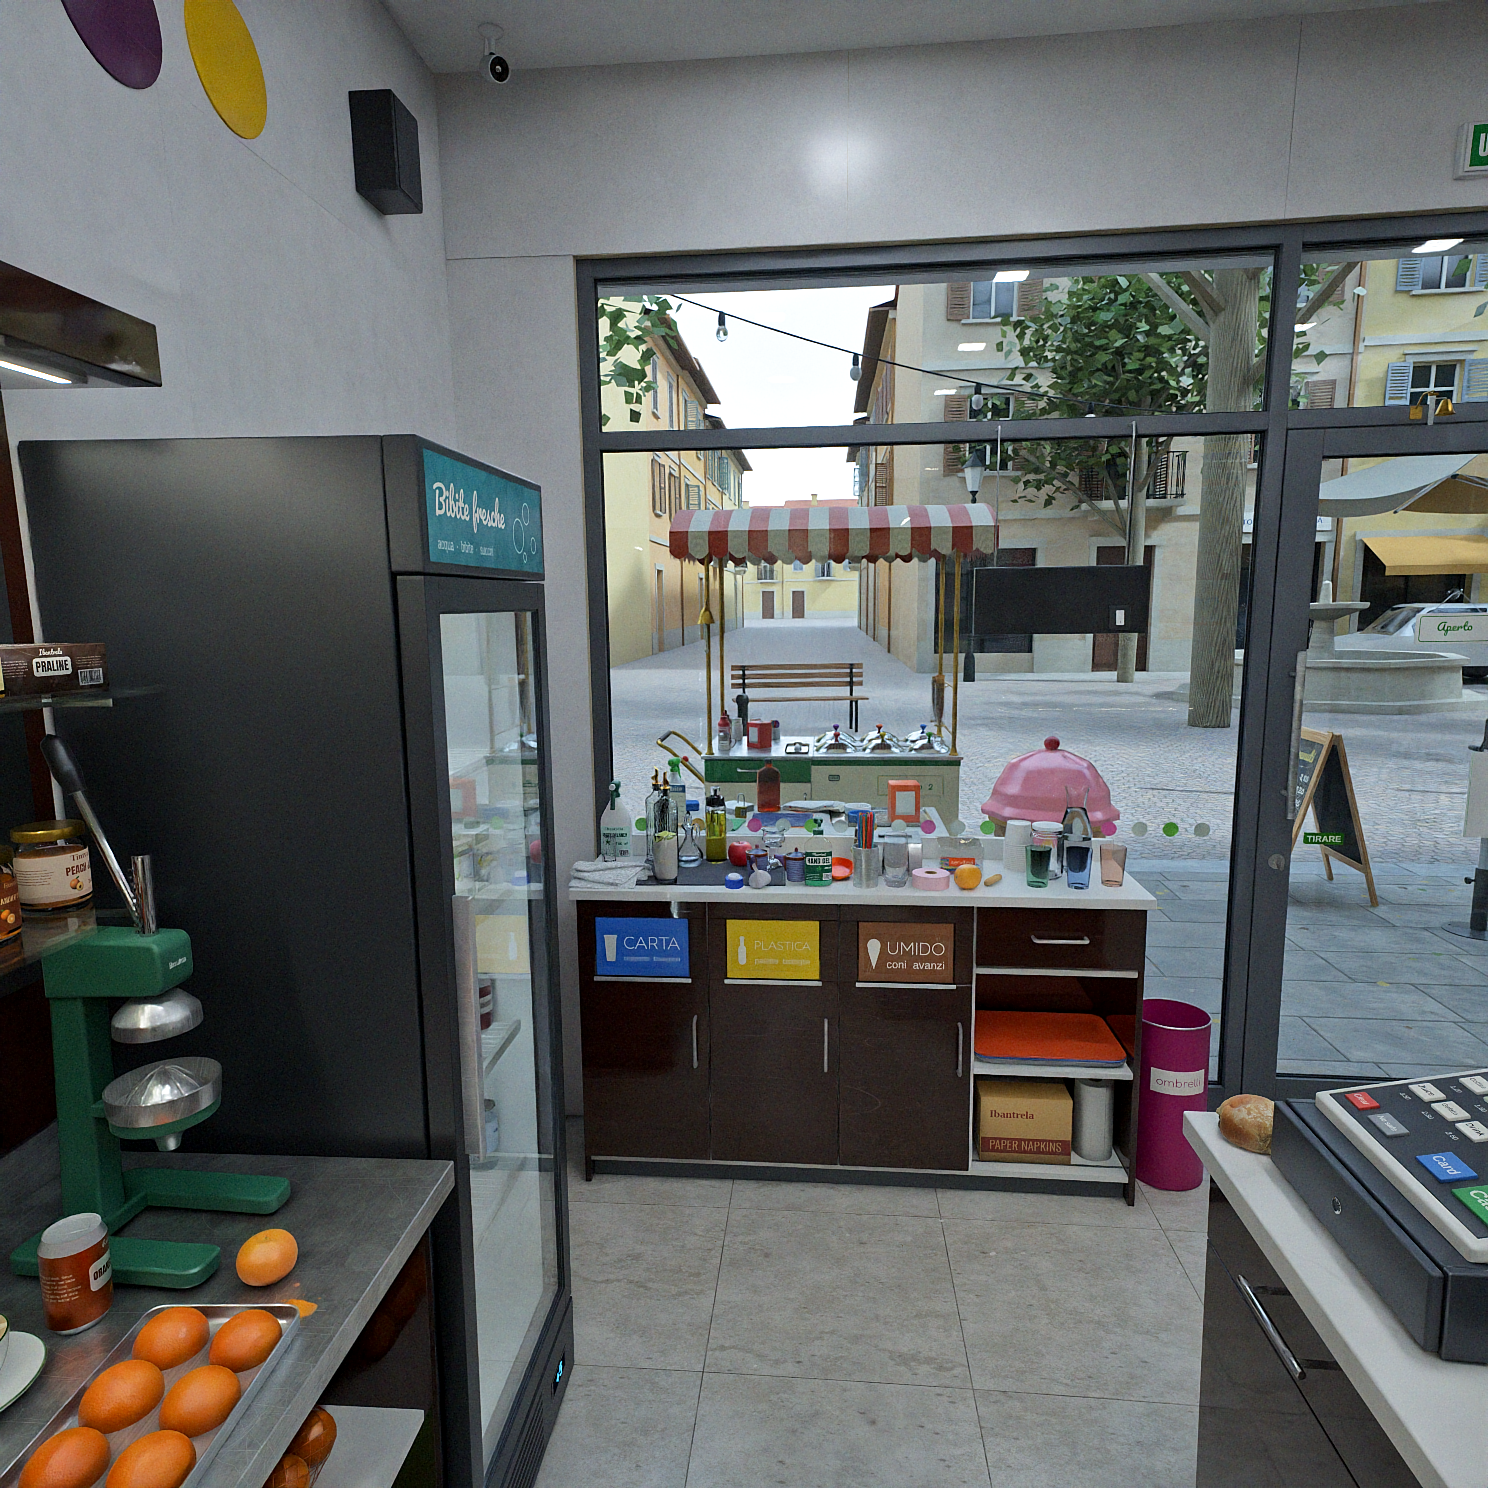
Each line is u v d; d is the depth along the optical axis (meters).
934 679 5.486
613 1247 2.664
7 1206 1.378
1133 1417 2.112
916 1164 2.841
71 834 1.312
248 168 1.968
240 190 1.941
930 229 2.831
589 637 3.133
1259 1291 1.344
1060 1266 2.575
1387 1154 1.215
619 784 3.045
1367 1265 1.160
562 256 2.931
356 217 2.410
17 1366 1.087
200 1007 1.284
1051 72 2.745
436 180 2.900
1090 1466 1.996
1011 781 3.657
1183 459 19.580
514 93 2.876
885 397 33.632
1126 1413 2.121
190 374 1.784
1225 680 12.928
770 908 2.765
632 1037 2.860
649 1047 2.860
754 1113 2.862
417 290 2.760
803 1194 2.888
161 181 1.716
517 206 2.922
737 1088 2.855
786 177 2.844
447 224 2.947
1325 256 3.060
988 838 3.047
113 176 1.603
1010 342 17.367
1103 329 18.078
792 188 2.847
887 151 2.810
